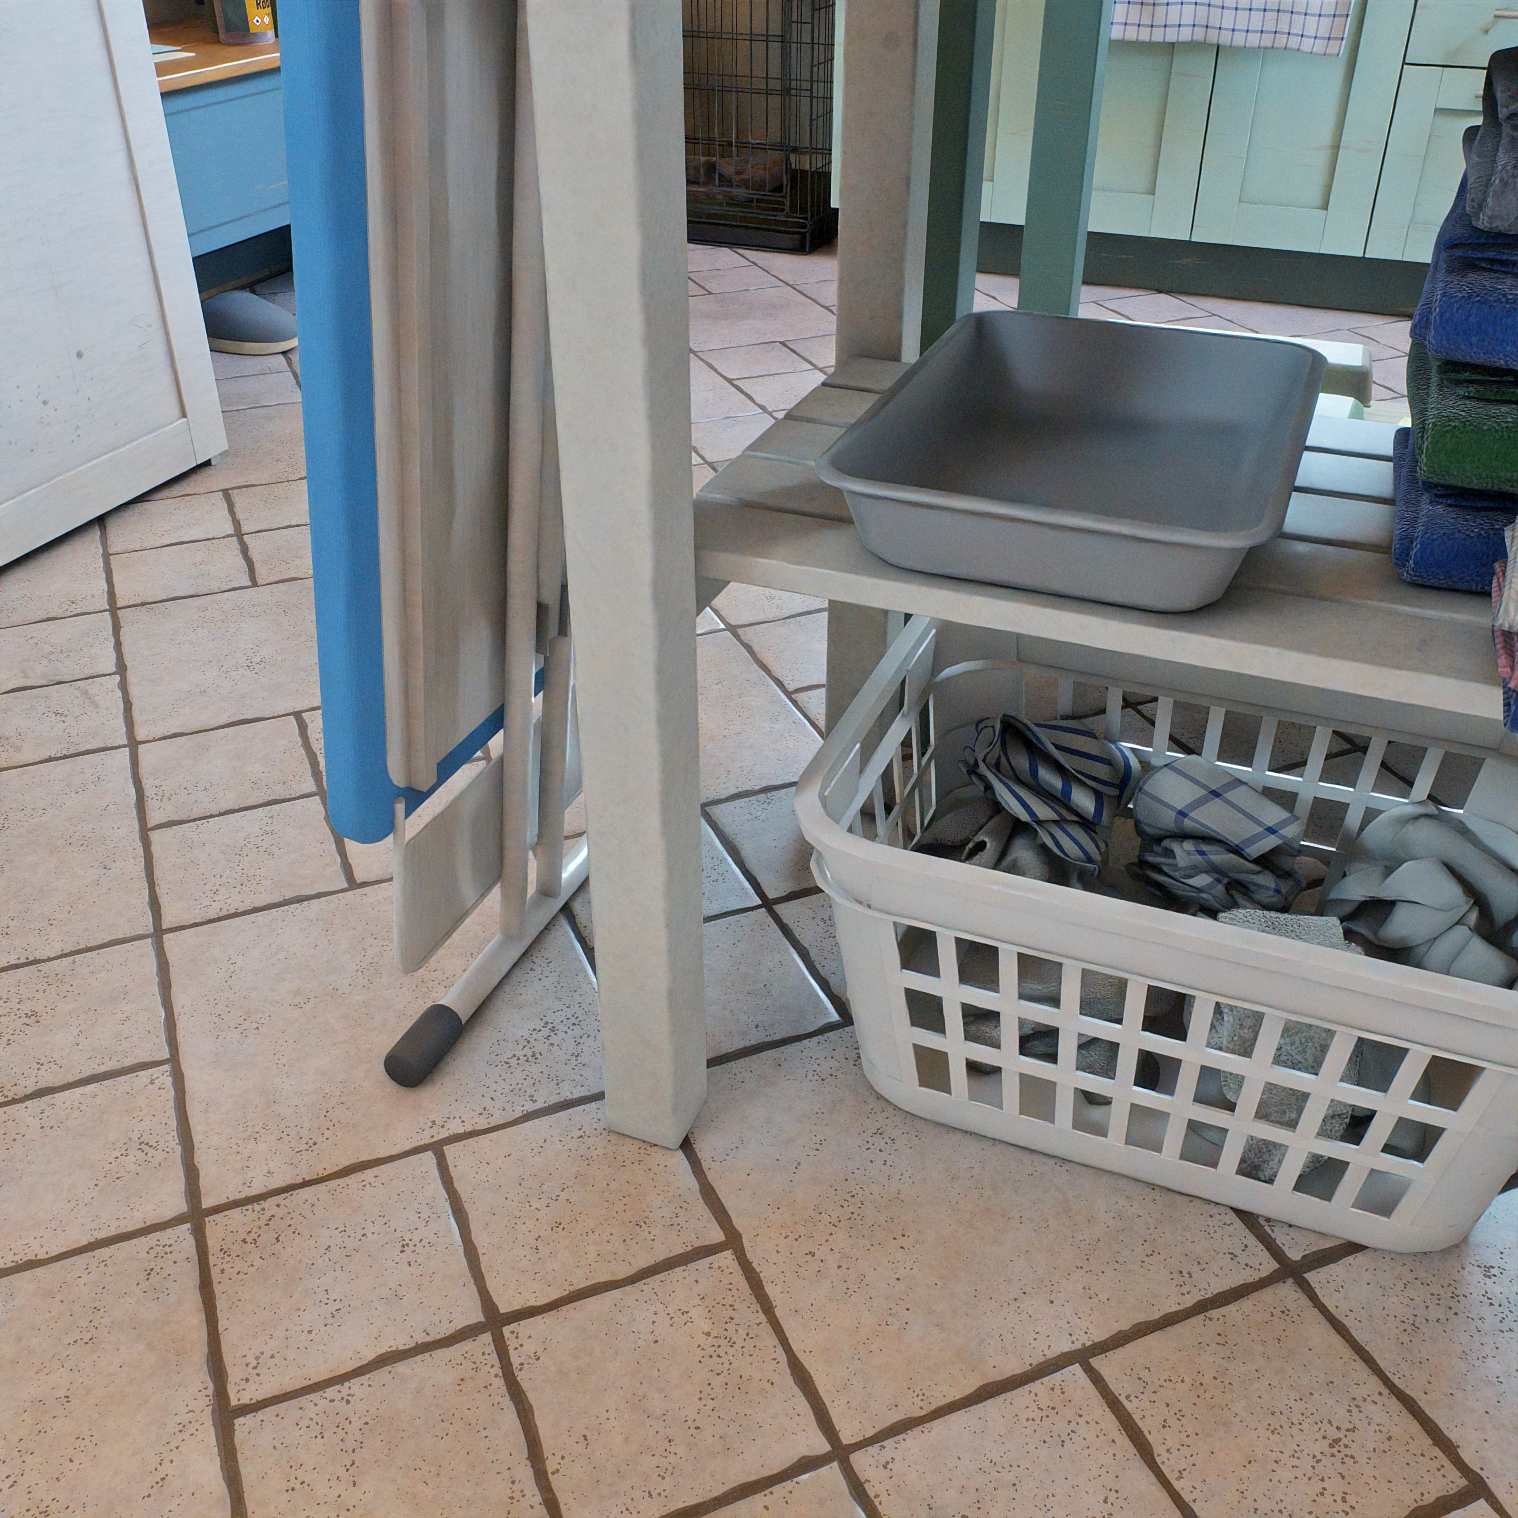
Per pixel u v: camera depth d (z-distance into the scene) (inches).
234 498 77.94
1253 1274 37.15
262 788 55.17
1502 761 42.88
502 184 34.42
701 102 138.19
